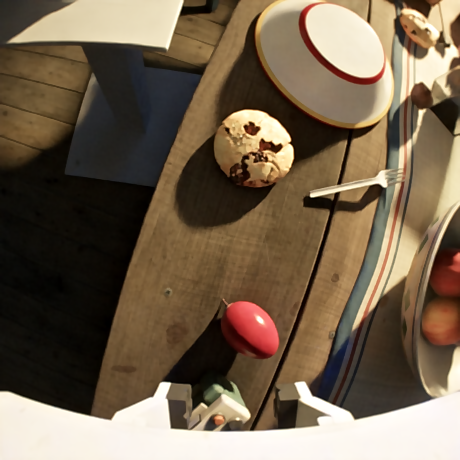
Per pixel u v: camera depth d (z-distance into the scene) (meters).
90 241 0.974
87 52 0.483
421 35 0.342
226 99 0.298
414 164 0.346
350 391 0.320
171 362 0.281
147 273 0.279
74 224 0.963
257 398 0.298
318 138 0.317
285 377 0.304
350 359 0.320
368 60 0.282
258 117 0.279
